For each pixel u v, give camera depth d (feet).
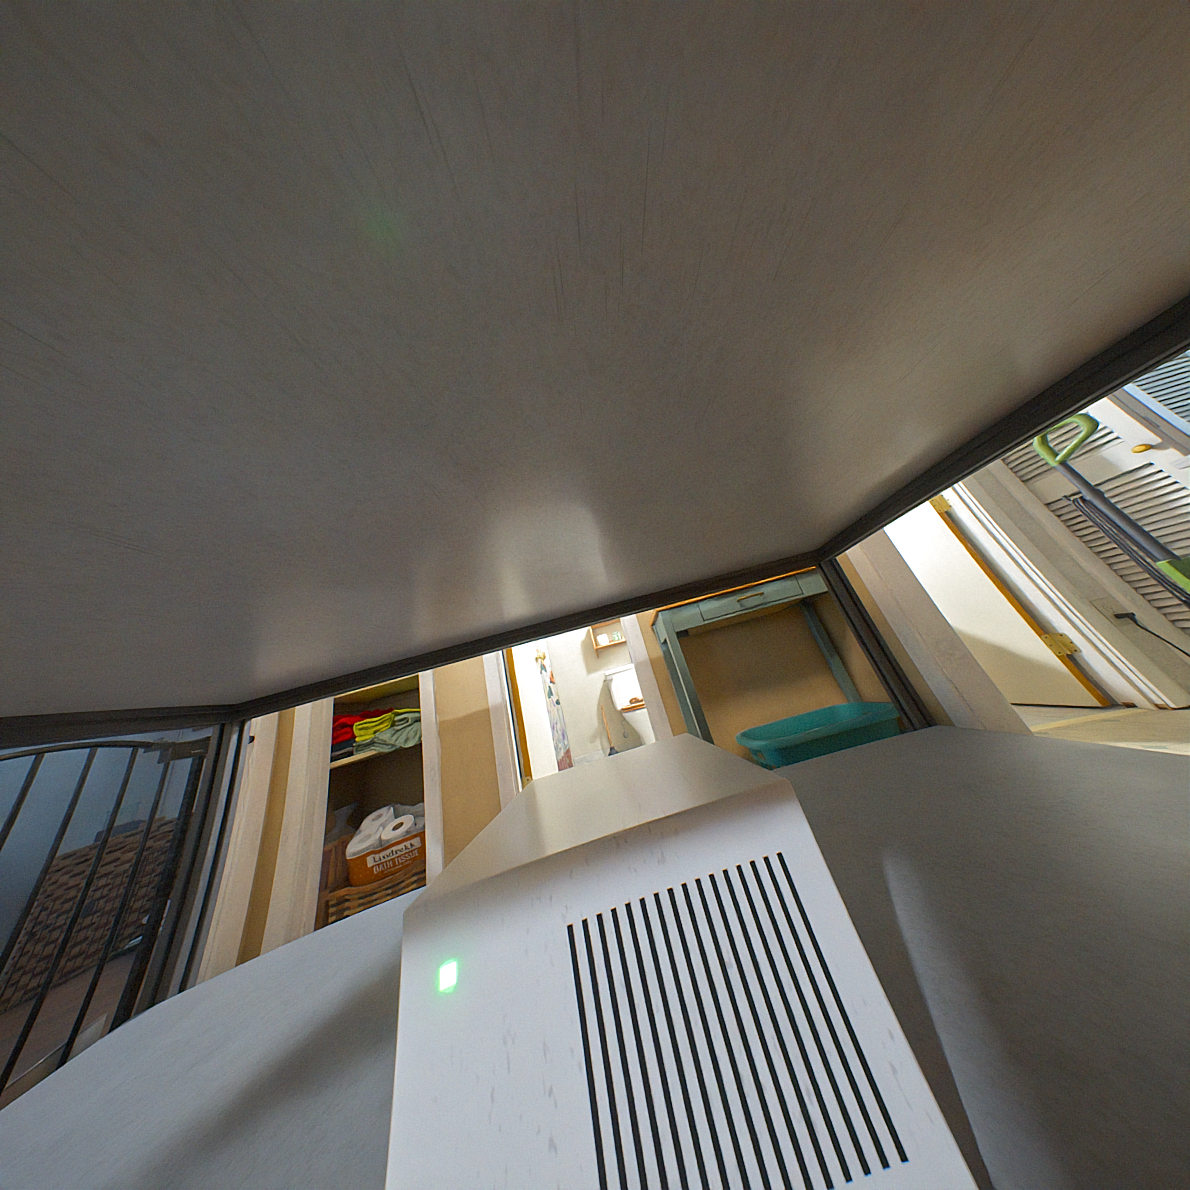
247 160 0.562
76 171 0.561
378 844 4.542
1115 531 4.924
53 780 8.707
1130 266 1.256
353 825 5.367
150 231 0.606
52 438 0.850
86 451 0.883
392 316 0.744
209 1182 1.175
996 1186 0.696
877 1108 0.642
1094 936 1.042
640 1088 0.645
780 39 0.595
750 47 0.591
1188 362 6.208
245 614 1.714
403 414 0.943
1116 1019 0.877
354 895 4.342
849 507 2.590
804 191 0.757
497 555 1.805
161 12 0.484
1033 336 1.408
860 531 2.929
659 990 0.679
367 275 0.682
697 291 0.857
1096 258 1.177
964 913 1.147
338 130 0.552
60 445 0.865
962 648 3.392
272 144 0.554
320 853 4.438
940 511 5.801
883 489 2.437
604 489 1.507
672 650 3.955
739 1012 0.670
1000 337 1.352
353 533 1.345
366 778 5.754
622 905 0.721
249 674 2.484
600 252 0.736
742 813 0.772
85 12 0.483
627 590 3.047
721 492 1.825
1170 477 4.574
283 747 4.628
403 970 0.699
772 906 0.719
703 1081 0.646
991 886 1.228
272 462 0.989
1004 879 1.248
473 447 1.103
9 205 0.582
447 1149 0.633
